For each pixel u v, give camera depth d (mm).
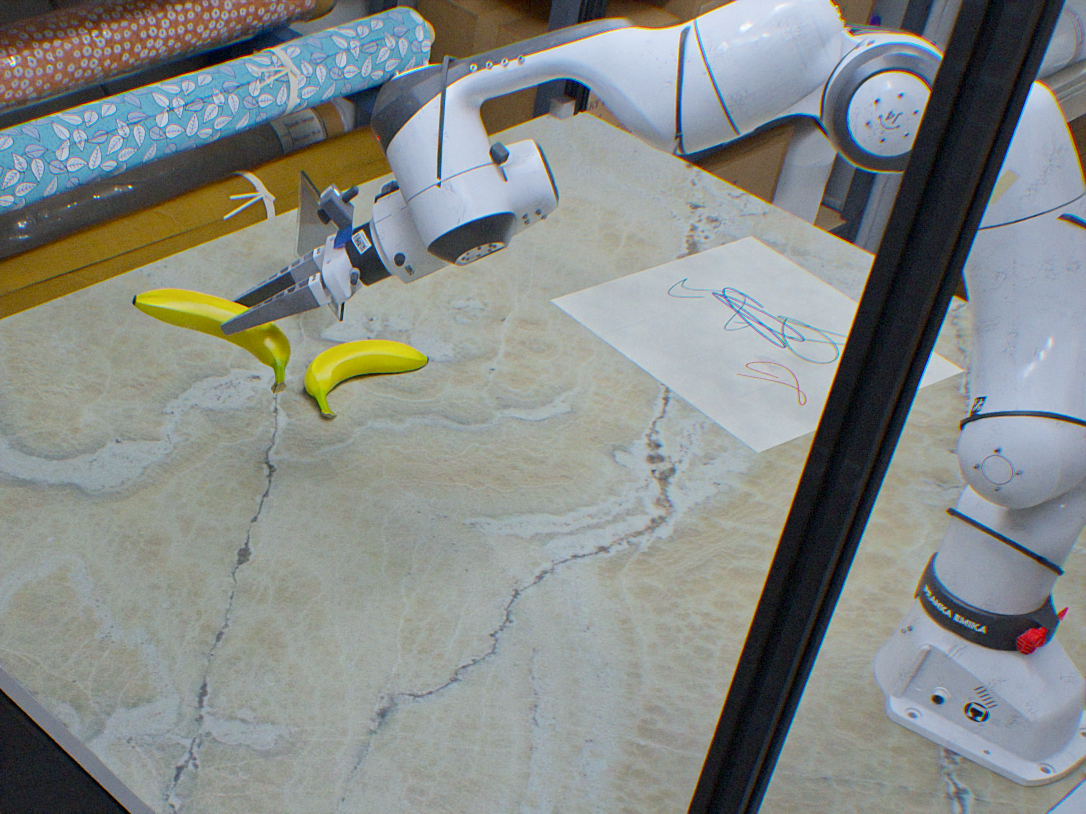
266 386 2124
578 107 2733
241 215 2583
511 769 1668
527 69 1588
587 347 2237
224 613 1809
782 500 2019
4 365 2120
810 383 2208
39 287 2388
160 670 1738
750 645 949
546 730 1711
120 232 2472
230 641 1777
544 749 1691
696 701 1756
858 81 1431
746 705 977
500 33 2904
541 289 2338
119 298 2251
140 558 1866
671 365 2218
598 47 1554
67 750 1690
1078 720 1722
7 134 2193
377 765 1661
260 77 2393
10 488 1941
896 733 1740
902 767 1705
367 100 2617
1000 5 708
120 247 2462
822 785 1680
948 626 1697
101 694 1708
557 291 2337
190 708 1701
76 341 2170
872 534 1982
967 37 717
